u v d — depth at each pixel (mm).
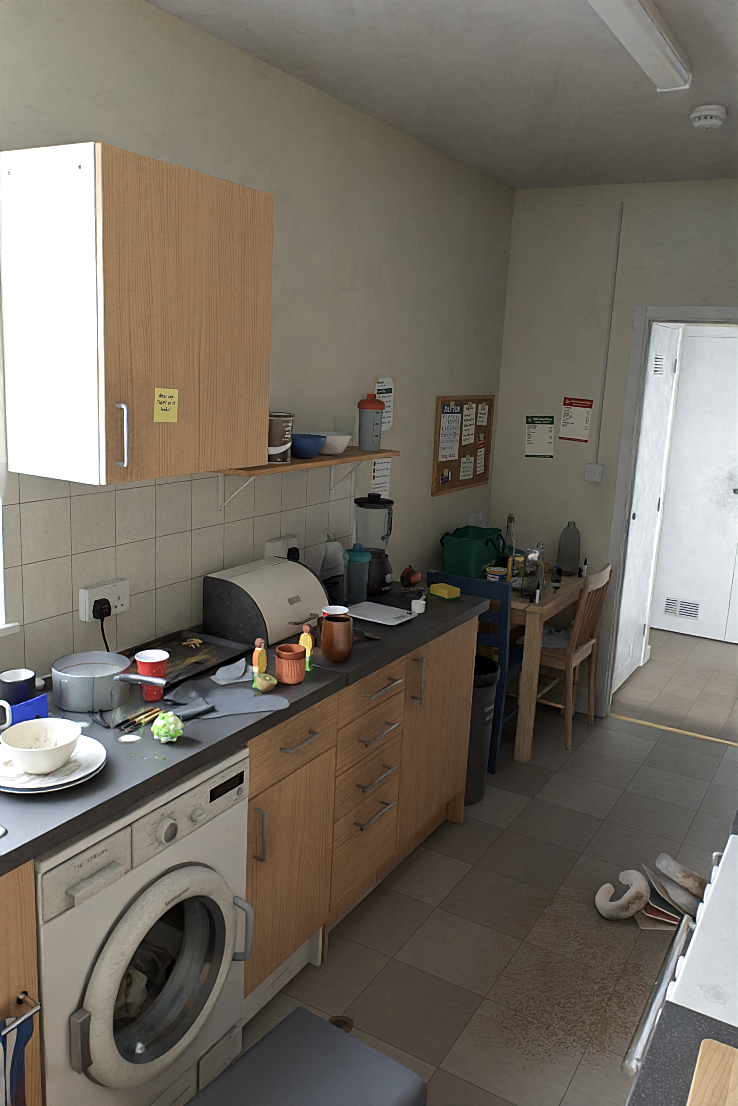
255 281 2253
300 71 2711
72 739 1785
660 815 3568
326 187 3005
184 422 2103
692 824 3510
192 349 2090
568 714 4104
